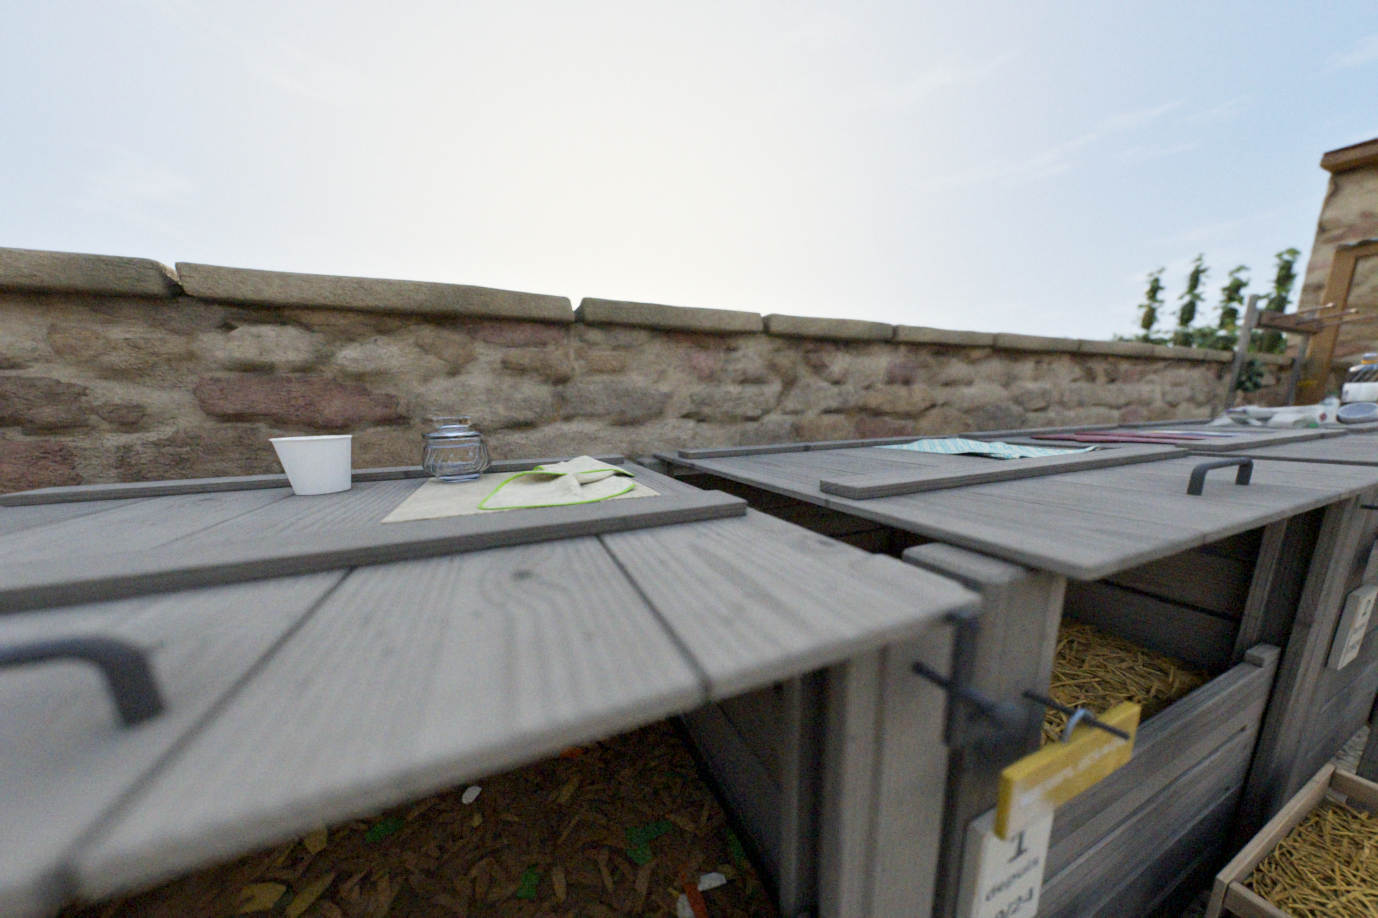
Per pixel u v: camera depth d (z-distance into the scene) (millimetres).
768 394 1205
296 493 534
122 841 98
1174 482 501
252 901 388
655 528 350
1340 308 2576
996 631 278
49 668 168
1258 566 651
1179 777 572
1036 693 319
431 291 818
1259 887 524
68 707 145
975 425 1598
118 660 131
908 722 257
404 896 410
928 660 254
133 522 408
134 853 97
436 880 427
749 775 468
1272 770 666
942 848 324
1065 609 931
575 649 174
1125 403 1992
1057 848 437
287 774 116
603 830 469
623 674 157
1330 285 2598
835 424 1318
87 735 132
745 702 457
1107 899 529
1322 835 595
